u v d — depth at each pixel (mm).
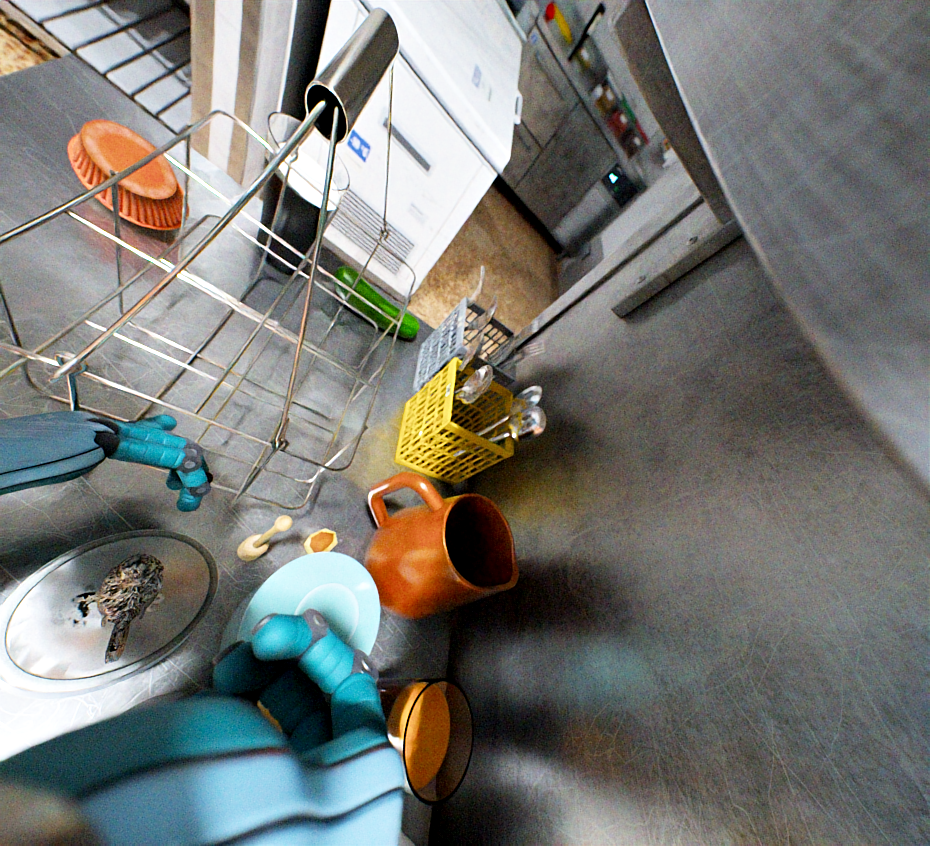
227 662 113
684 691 276
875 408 55
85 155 392
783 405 304
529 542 447
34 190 408
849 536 248
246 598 343
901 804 209
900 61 78
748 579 273
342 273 543
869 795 214
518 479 516
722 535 294
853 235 68
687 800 258
